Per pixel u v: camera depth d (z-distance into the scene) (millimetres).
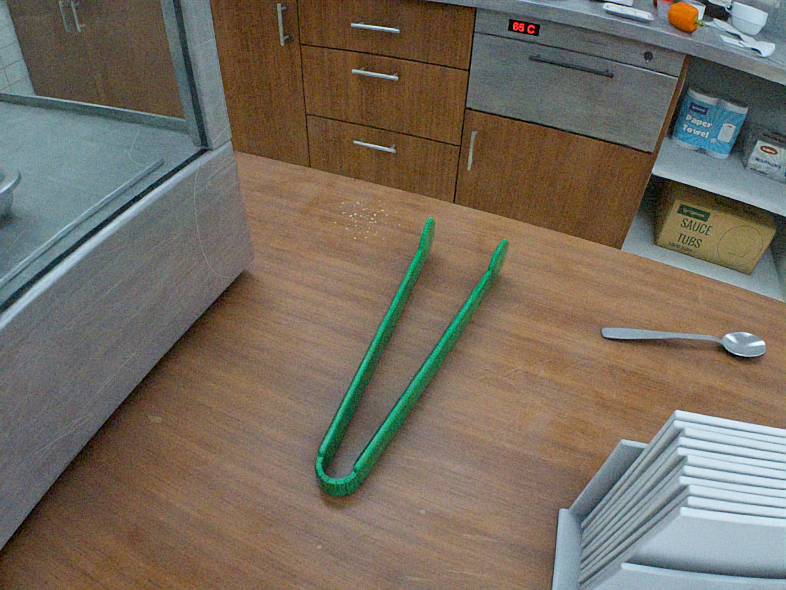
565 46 1283
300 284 397
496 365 345
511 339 363
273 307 378
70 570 228
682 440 165
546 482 283
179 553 243
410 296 392
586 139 1436
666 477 171
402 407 293
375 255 426
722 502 147
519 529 262
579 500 252
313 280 401
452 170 1697
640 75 1249
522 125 1490
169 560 240
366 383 322
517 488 280
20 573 221
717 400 326
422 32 1415
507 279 410
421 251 393
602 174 1488
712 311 392
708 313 390
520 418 315
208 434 297
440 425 310
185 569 237
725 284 418
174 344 348
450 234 452
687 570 178
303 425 306
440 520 265
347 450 295
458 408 319
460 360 348
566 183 1558
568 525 259
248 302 381
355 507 269
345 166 1864
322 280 402
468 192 1730
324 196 489
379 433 279
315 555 249
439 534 259
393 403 320
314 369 338
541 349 357
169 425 300
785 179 1439
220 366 336
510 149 1560
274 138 1905
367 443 299
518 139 1526
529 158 1554
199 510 262
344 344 354
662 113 1290
